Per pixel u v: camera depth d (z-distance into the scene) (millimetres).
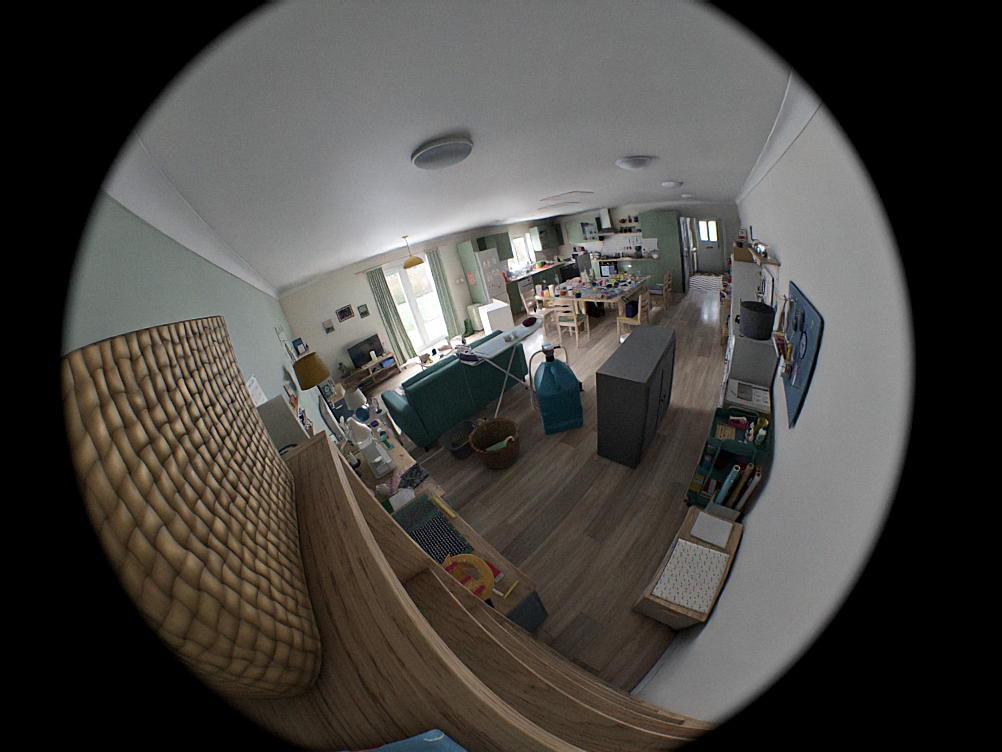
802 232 483
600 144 1088
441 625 218
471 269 5955
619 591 1106
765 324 1102
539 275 7143
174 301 325
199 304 496
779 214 781
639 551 1303
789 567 206
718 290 5102
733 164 1020
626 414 1790
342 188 949
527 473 2285
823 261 334
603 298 3923
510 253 6653
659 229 5095
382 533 250
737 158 858
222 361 95
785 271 887
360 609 68
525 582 743
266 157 400
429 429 2798
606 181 2294
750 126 371
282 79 162
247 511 66
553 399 2467
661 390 1917
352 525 112
